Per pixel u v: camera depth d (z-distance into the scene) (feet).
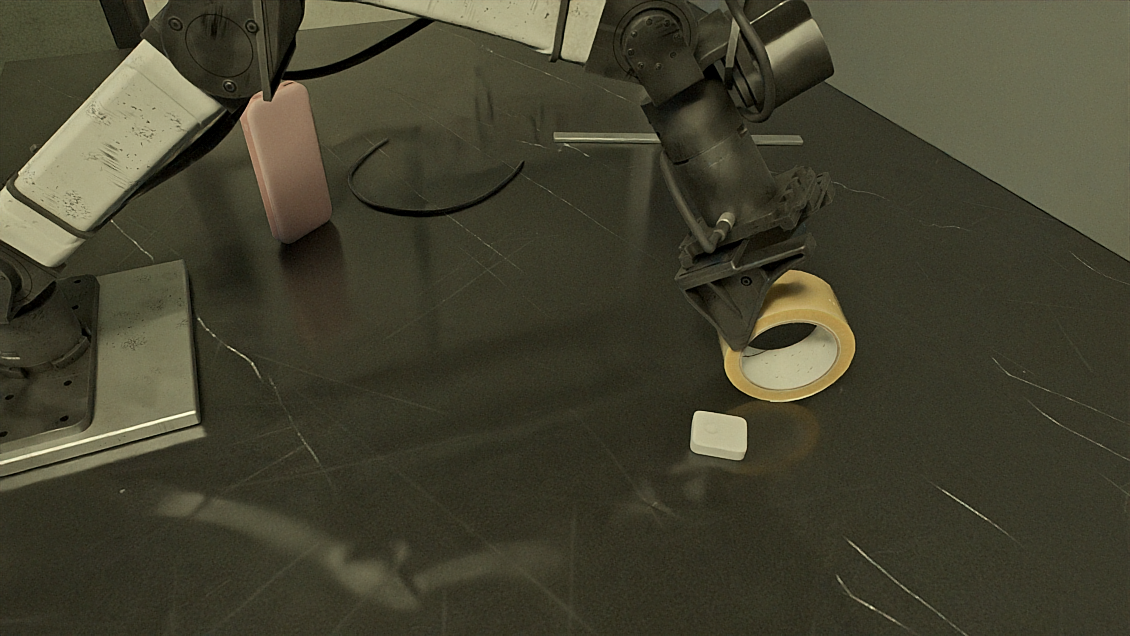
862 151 3.157
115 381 1.915
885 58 3.340
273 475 1.765
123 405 1.853
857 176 2.988
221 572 1.569
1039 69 2.708
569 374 2.061
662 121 1.604
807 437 1.913
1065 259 2.581
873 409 1.998
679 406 1.982
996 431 1.952
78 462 1.775
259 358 2.068
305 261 2.423
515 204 2.736
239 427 1.875
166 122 1.476
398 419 1.913
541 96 3.478
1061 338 2.252
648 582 1.584
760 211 1.627
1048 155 2.756
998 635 1.520
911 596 1.580
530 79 3.627
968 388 2.072
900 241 2.633
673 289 2.374
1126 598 1.593
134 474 1.754
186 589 1.537
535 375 2.054
